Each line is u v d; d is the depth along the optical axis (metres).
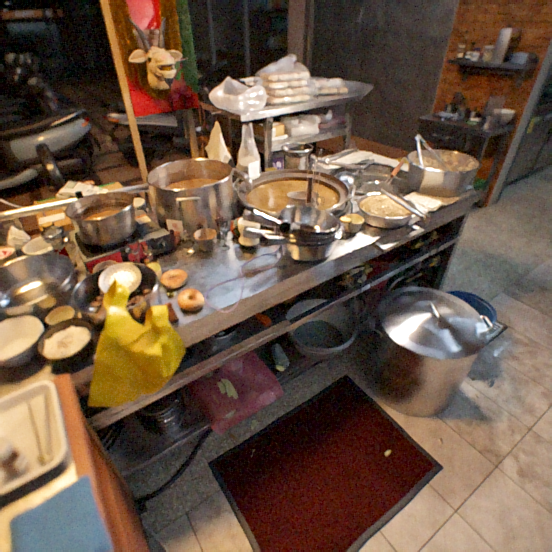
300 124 2.199
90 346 0.958
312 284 1.374
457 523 1.300
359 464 1.488
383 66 3.803
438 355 1.398
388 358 1.567
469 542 1.250
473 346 1.428
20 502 0.645
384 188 1.995
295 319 1.438
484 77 3.025
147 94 2.274
